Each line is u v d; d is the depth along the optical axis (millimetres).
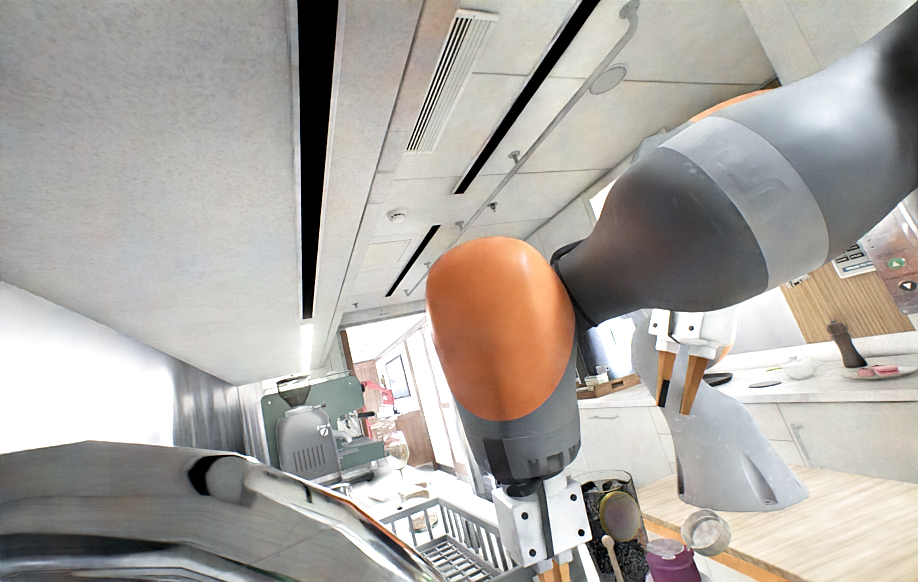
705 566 1732
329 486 1581
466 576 634
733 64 1536
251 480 73
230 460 74
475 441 330
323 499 77
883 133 226
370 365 8826
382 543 77
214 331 663
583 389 2783
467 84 1270
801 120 234
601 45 1252
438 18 202
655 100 1633
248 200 314
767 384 1484
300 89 209
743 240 243
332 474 1597
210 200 301
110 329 519
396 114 263
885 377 1202
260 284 503
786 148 232
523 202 2337
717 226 244
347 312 3930
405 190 1844
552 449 307
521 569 448
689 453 899
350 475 1696
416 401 6313
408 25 199
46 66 178
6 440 315
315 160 271
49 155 224
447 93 1275
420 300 4207
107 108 204
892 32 280
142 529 63
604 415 2146
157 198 283
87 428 426
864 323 1569
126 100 202
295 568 68
